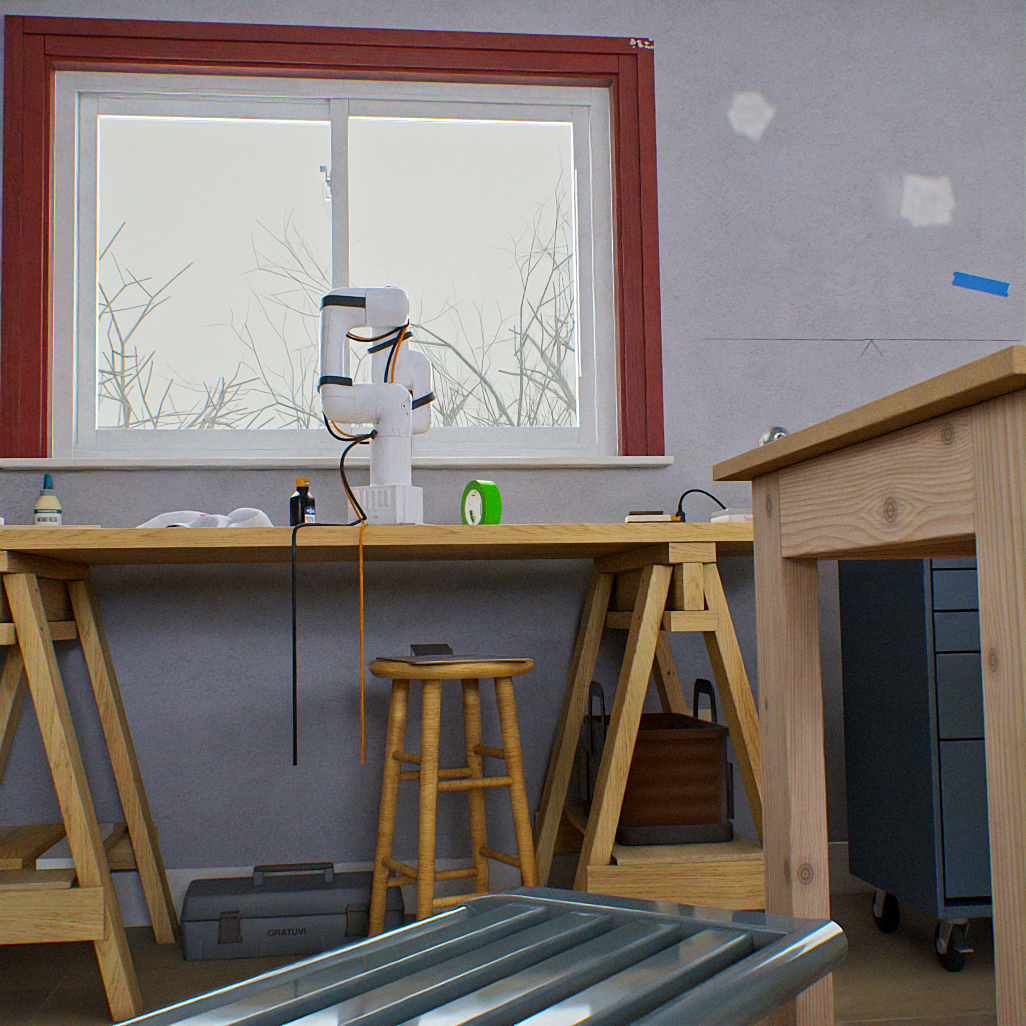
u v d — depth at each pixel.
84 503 3.068
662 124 3.309
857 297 3.336
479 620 3.158
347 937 2.734
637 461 3.163
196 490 3.101
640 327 3.250
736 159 3.326
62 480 3.066
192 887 2.787
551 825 2.951
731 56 3.345
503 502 3.187
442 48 3.243
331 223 3.254
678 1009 0.868
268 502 3.119
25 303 3.076
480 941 1.108
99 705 2.853
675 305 3.277
